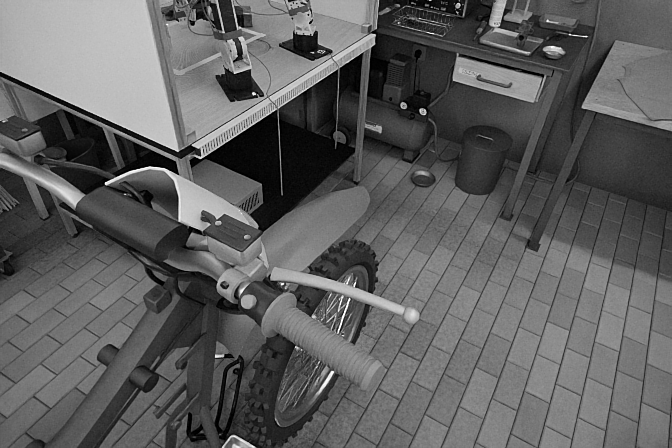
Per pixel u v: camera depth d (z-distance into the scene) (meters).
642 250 2.600
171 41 2.144
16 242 2.475
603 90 2.091
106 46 1.423
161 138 1.537
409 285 2.356
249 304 0.507
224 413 1.854
